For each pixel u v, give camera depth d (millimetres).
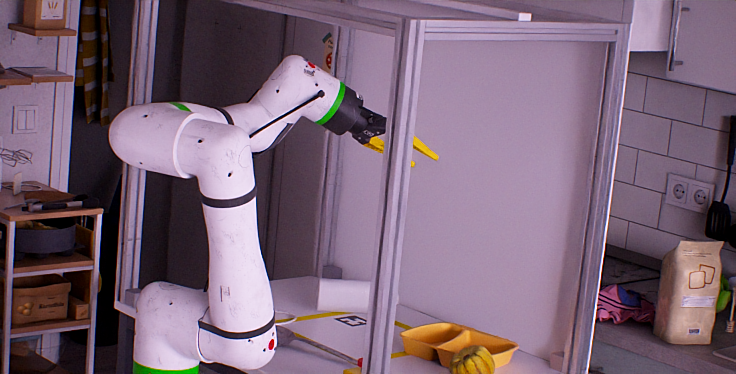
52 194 4477
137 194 3779
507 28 3219
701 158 4210
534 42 3675
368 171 4118
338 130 3438
